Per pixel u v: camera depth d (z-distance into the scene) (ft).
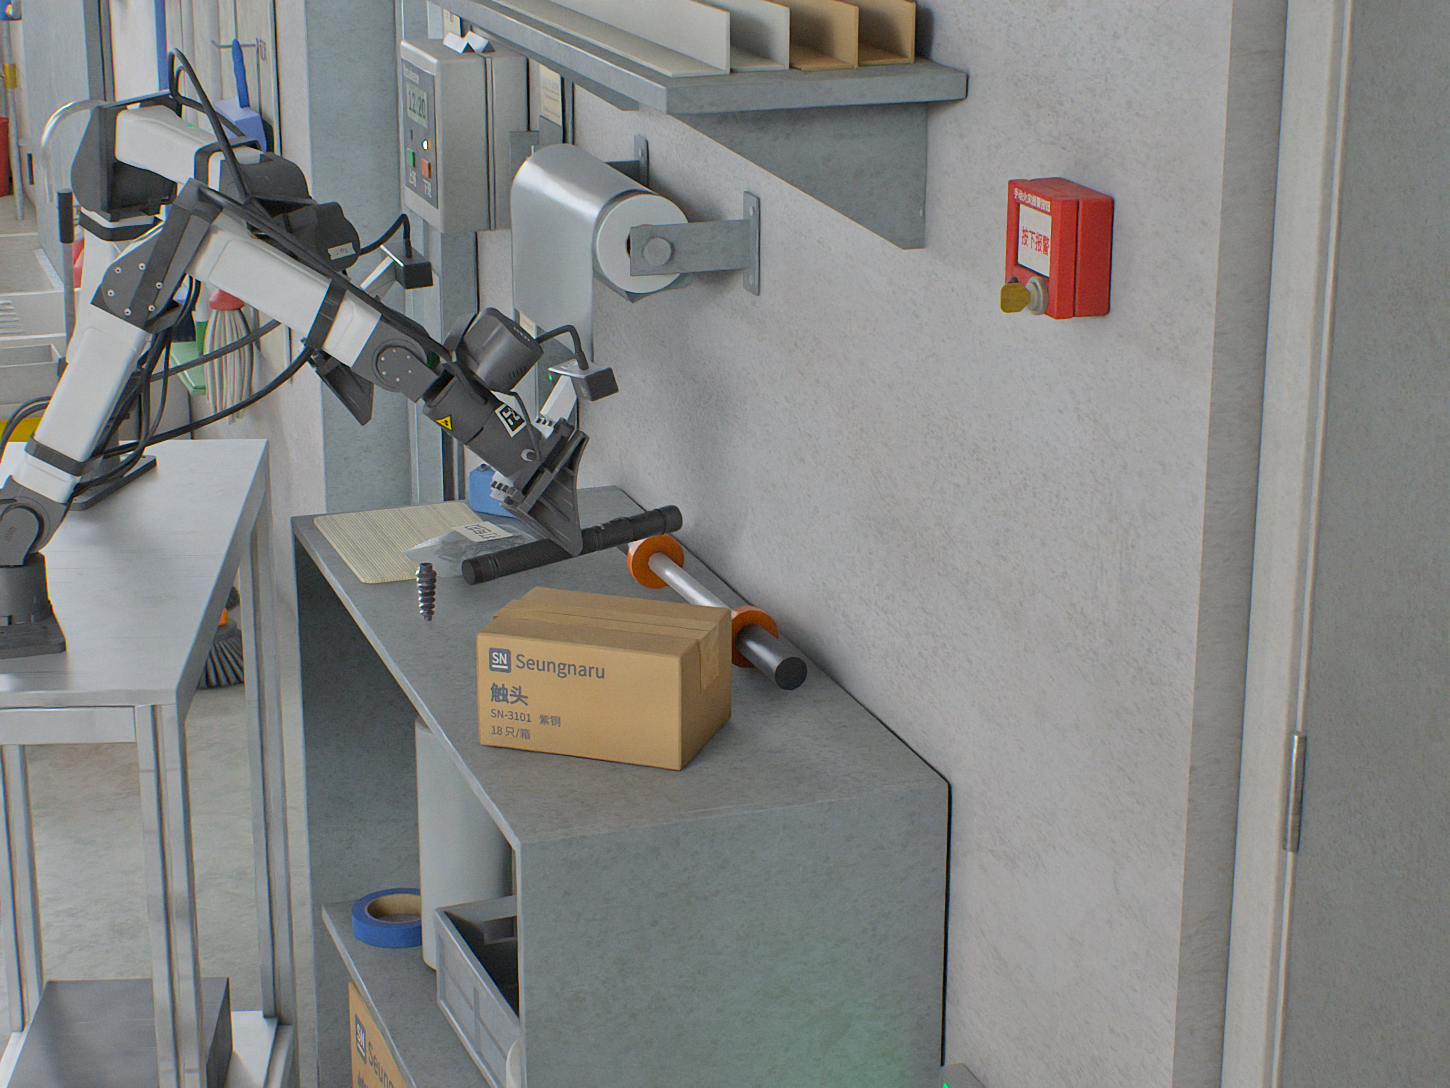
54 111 26.785
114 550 9.865
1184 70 6.419
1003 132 7.365
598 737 8.238
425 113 11.709
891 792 8.057
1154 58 6.548
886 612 8.484
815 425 8.896
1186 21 6.388
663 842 7.854
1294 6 6.193
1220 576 6.609
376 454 16.651
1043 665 7.463
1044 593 7.412
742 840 7.937
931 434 8.021
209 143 9.621
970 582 7.864
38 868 14.519
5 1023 12.886
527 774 8.171
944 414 7.918
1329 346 6.298
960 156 7.638
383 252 9.763
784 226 8.980
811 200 8.731
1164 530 6.737
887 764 8.249
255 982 13.286
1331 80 6.126
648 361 10.489
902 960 8.234
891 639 8.468
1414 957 6.218
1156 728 6.881
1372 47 6.012
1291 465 6.418
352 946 10.670
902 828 8.103
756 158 7.675
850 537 8.705
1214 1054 7.013
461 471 13.429
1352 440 6.245
